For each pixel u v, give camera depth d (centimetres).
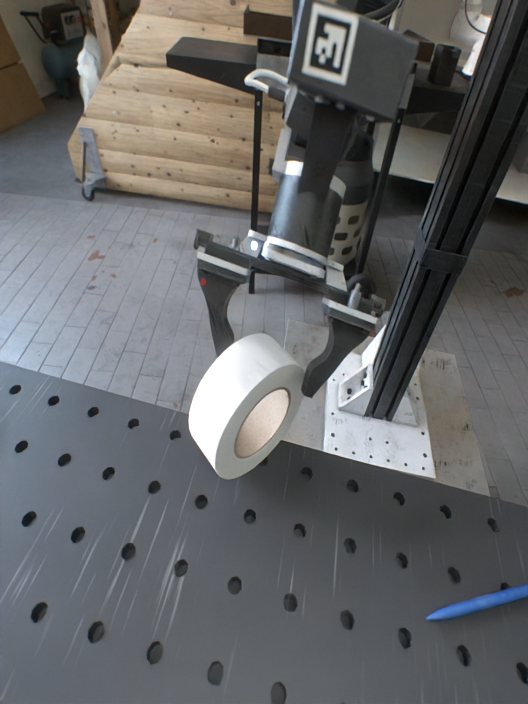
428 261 47.9
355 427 68.8
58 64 302.8
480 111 36.7
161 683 24.7
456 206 43.6
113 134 195.9
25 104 281.8
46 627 25.9
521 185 234.3
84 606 27.0
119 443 35.7
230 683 25.0
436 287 50.3
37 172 229.1
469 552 32.3
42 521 30.4
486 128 38.1
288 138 26.1
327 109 22.6
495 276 204.3
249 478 34.8
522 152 249.1
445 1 245.2
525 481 122.2
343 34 17.2
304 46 17.6
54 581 27.8
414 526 33.4
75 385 39.5
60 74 308.1
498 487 119.7
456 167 40.4
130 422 37.6
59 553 29.0
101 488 32.7
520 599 30.3
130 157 203.4
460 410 75.3
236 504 33.0
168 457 35.3
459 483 64.6
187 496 33.0
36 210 200.0
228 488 33.9
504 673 26.9
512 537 33.6
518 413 141.1
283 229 26.6
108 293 161.6
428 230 47.3
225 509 32.7
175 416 38.3
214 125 187.9
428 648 27.5
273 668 25.8
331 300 29.0
